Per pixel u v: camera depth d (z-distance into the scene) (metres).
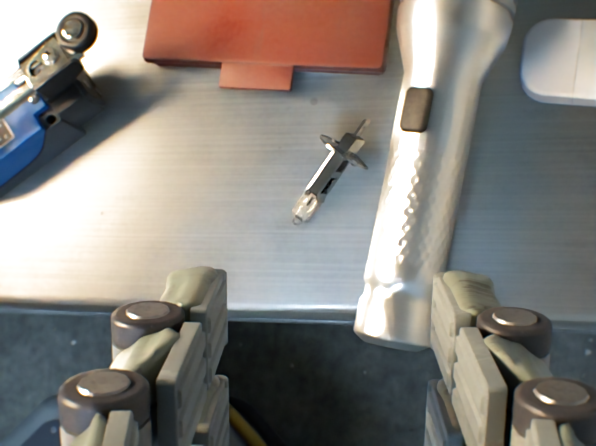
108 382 0.150
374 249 0.339
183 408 0.161
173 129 0.396
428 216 0.331
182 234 0.387
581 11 0.358
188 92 0.398
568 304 0.342
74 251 0.399
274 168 0.381
